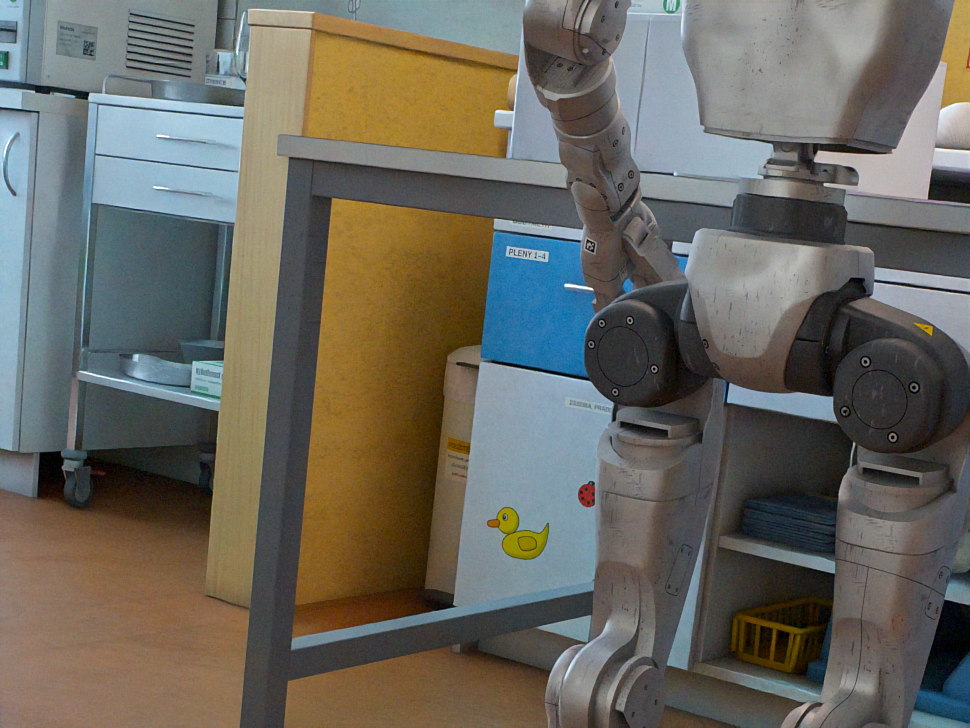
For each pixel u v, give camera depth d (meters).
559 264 3.034
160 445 4.491
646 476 1.629
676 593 1.683
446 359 3.676
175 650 3.066
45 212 4.077
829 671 1.579
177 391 3.914
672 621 1.691
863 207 1.737
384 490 3.611
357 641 2.364
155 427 4.466
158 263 4.364
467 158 1.981
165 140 3.846
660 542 1.645
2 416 4.153
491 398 3.143
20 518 3.971
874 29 1.412
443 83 3.494
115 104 3.921
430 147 3.503
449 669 3.148
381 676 3.054
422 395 3.641
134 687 2.829
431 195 2.024
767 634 3.135
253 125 3.280
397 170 2.047
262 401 3.334
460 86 3.534
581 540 3.063
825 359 1.495
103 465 4.741
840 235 1.508
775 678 2.926
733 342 1.511
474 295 3.702
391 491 3.629
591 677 1.638
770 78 1.462
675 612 1.692
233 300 3.351
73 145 4.098
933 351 1.460
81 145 4.115
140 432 4.432
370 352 3.493
